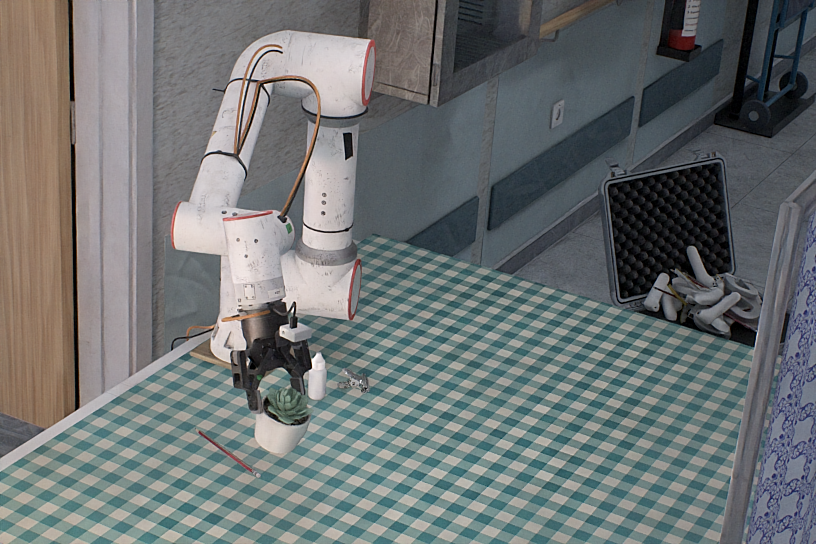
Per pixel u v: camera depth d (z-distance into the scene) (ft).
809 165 22.454
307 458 9.389
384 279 11.566
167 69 11.959
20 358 12.879
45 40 11.626
